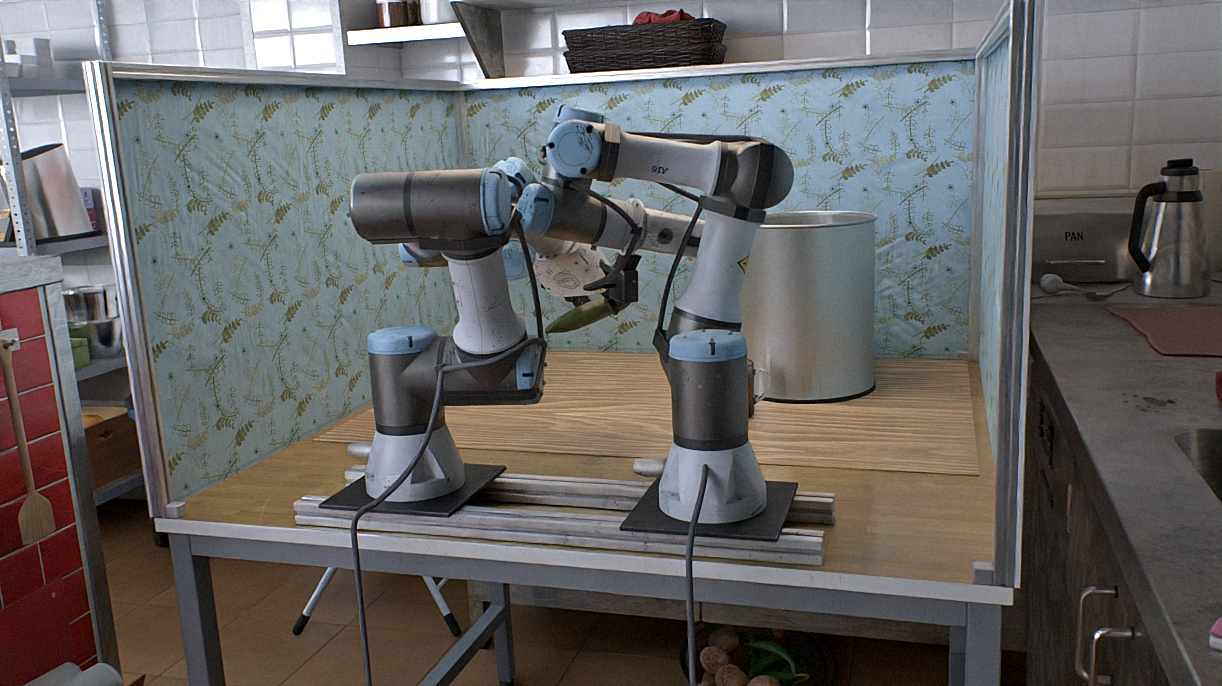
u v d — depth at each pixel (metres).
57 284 1.583
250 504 1.425
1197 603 0.822
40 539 1.520
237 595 3.066
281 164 1.650
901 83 1.972
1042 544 1.820
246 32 3.012
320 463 1.588
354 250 1.860
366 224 1.157
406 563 1.301
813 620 2.374
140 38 3.506
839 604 1.143
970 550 1.166
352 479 1.450
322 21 2.939
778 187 1.164
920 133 1.981
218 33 3.418
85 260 3.771
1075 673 1.406
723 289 1.283
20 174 3.176
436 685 2.102
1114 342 1.707
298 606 2.974
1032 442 2.016
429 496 1.307
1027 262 1.001
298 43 2.975
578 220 1.278
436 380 1.284
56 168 3.361
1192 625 0.788
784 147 2.061
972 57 1.908
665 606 2.474
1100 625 1.215
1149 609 0.862
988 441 1.540
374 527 1.307
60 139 3.686
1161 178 2.058
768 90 2.047
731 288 1.287
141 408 1.361
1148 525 0.975
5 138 3.135
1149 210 2.277
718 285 1.281
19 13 3.622
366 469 1.353
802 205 2.075
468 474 1.392
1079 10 2.408
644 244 1.320
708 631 2.702
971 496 1.327
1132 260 2.240
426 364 1.285
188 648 1.438
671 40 2.399
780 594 1.161
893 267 2.048
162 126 1.398
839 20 2.560
